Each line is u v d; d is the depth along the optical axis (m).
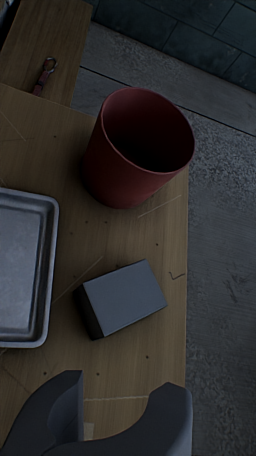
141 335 0.484
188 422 0.179
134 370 0.461
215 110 2.145
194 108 2.075
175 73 2.138
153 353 0.481
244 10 1.896
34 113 0.563
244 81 2.308
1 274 0.439
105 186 0.499
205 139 2.003
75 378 0.222
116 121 0.539
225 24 1.976
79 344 0.447
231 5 1.879
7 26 1.760
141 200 0.535
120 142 0.590
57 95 1.553
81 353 0.444
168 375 0.476
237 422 1.398
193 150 0.483
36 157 0.532
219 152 2.005
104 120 0.515
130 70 1.988
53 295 0.459
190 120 2.018
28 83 1.516
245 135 2.162
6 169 0.505
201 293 1.575
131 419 0.436
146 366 0.470
